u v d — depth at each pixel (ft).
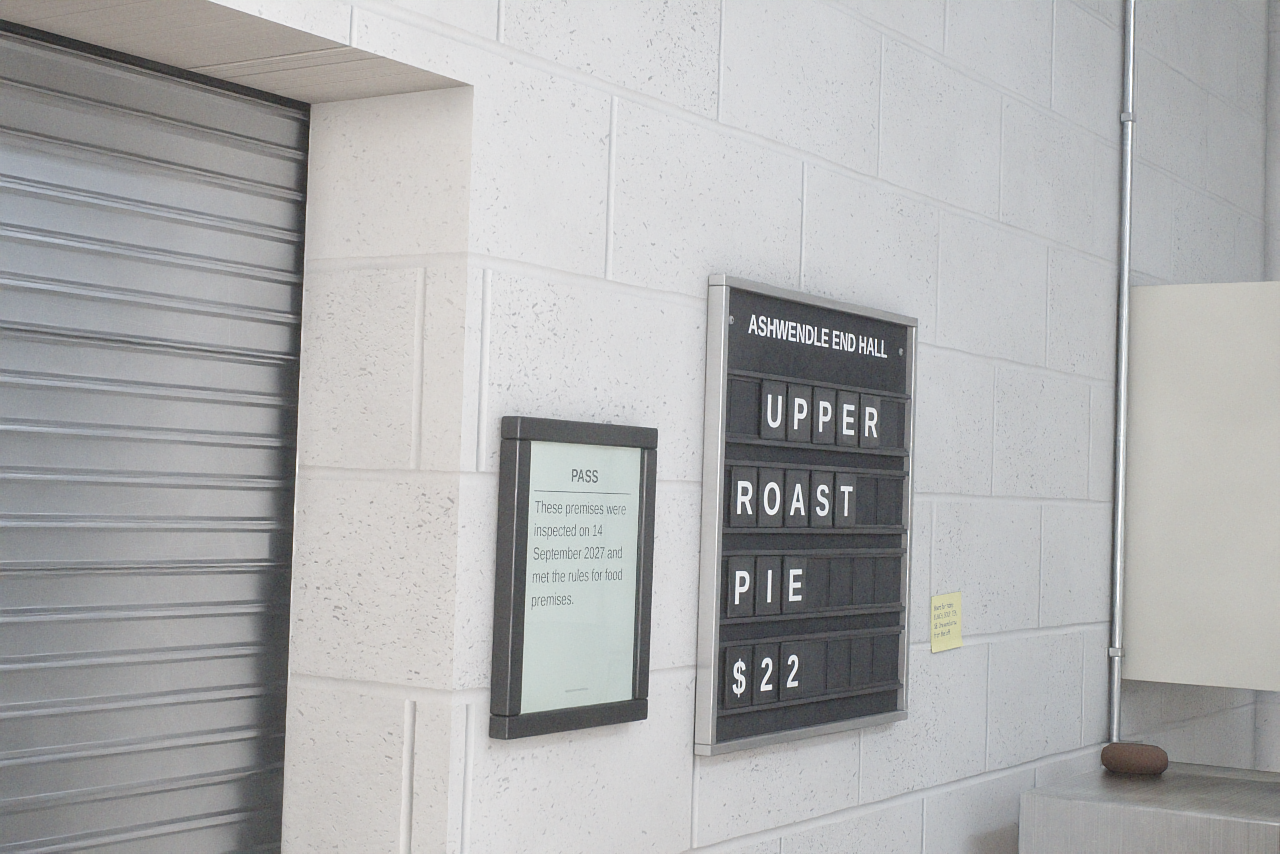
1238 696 12.517
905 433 8.138
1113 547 10.465
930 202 8.441
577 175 6.167
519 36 5.902
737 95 7.022
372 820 5.782
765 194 7.200
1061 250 9.785
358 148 5.956
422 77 5.629
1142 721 10.892
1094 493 10.209
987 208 8.977
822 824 7.610
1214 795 8.628
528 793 5.959
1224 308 10.212
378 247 5.889
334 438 5.947
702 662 6.778
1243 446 10.118
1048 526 9.649
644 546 6.369
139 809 5.645
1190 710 11.648
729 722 6.916
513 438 5.793
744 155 7.066
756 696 7.036
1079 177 9.999
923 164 8.379
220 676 5.883
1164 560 10.320
